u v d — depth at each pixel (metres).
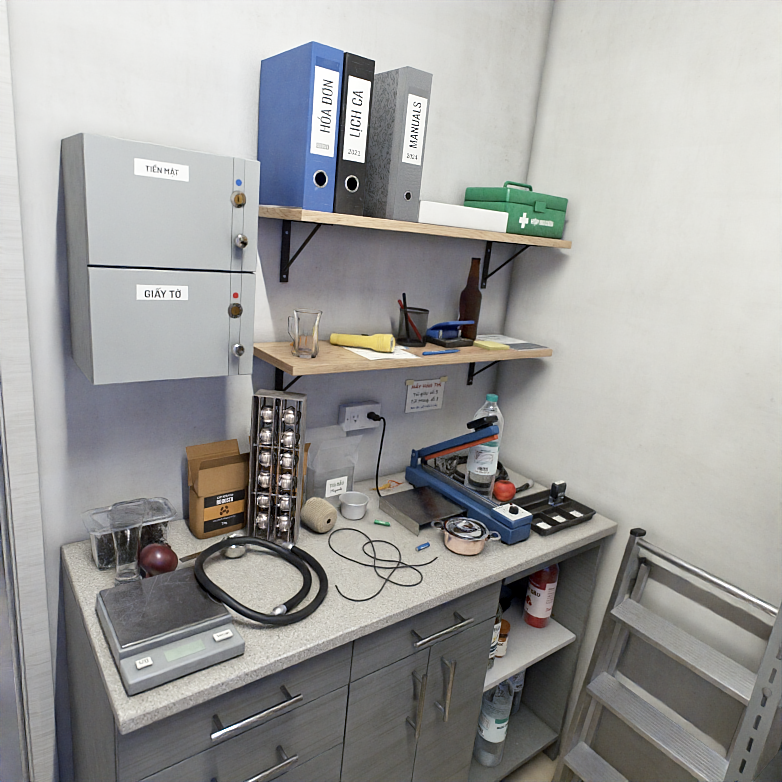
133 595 1.056
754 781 1.235
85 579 1.162
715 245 1.393
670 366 1.506
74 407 1.212
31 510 1.203
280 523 1.348
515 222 1.549
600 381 1.673
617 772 1.600
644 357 1.560
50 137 1.062
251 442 1.285
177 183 1.010
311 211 1.151
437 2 1.465
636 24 1.503
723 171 1.366
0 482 1.206
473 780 1.672
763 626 1.378
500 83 1.657
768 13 1.267
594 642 1.764
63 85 1.053
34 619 1.267
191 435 1.385
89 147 0.918
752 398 1.356
